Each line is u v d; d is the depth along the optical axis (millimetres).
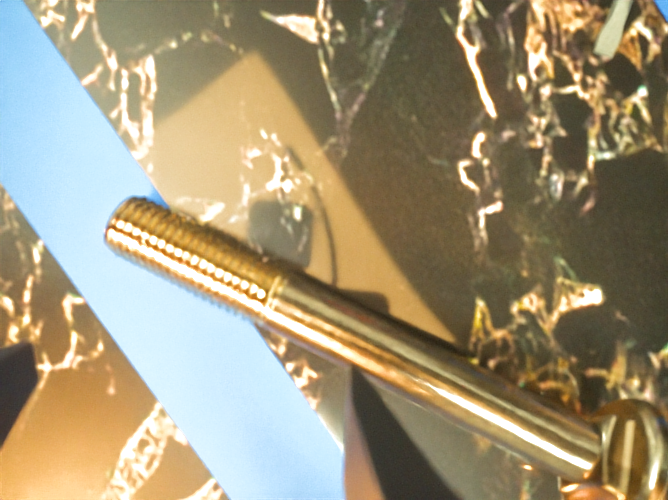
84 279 159
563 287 161
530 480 163
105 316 159
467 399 135
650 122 160
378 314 160
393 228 160
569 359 162
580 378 162
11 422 100
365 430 80
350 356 138
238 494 161
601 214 161
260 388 160
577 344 162
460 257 160
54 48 156
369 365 138
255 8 157
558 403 162
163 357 160
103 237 158
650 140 160
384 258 160
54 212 158
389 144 159
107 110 157
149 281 159
